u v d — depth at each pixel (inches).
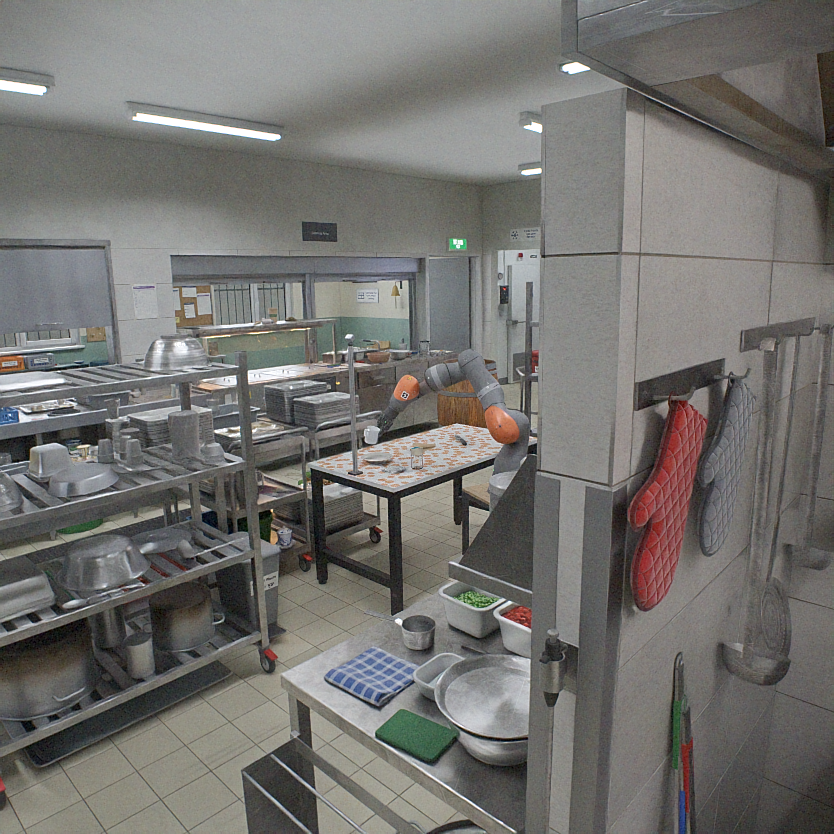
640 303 33.05
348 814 84.96
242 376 106.38
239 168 236.00
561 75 152.16
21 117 173.83
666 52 24.78
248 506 111.16
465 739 47.66
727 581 50.82
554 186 32.91
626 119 29.74
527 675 53.63
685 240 36.31
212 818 84.30
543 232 33.79
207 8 109.69
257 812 58.48
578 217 32.27
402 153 245.47
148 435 123.73
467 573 42.74
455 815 84.50
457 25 120.76
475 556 42.20
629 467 34.55
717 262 40.39
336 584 152.13
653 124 31.81
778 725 71.46
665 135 32.93
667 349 36.28
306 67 143.15
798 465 63.79
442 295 362.00
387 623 70.01
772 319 50.73
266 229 247.70
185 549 107.30
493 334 350.14
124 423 123.75
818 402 60.12
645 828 44.94
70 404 196.28
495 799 45.42
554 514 36.13
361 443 271.45
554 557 36.59
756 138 40.47
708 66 26.42
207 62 137.40
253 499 110.97
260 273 252.14
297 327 255.62
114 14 110.12
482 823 44.54
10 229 184.97
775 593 59.12
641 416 34.84
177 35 121.35
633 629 37.96
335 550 171.55
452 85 159.39
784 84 44.02
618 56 25.29
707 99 31.50
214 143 218.49
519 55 137.96
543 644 38.14
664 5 22.17
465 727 46.35
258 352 390.27
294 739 60.70
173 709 107.07
